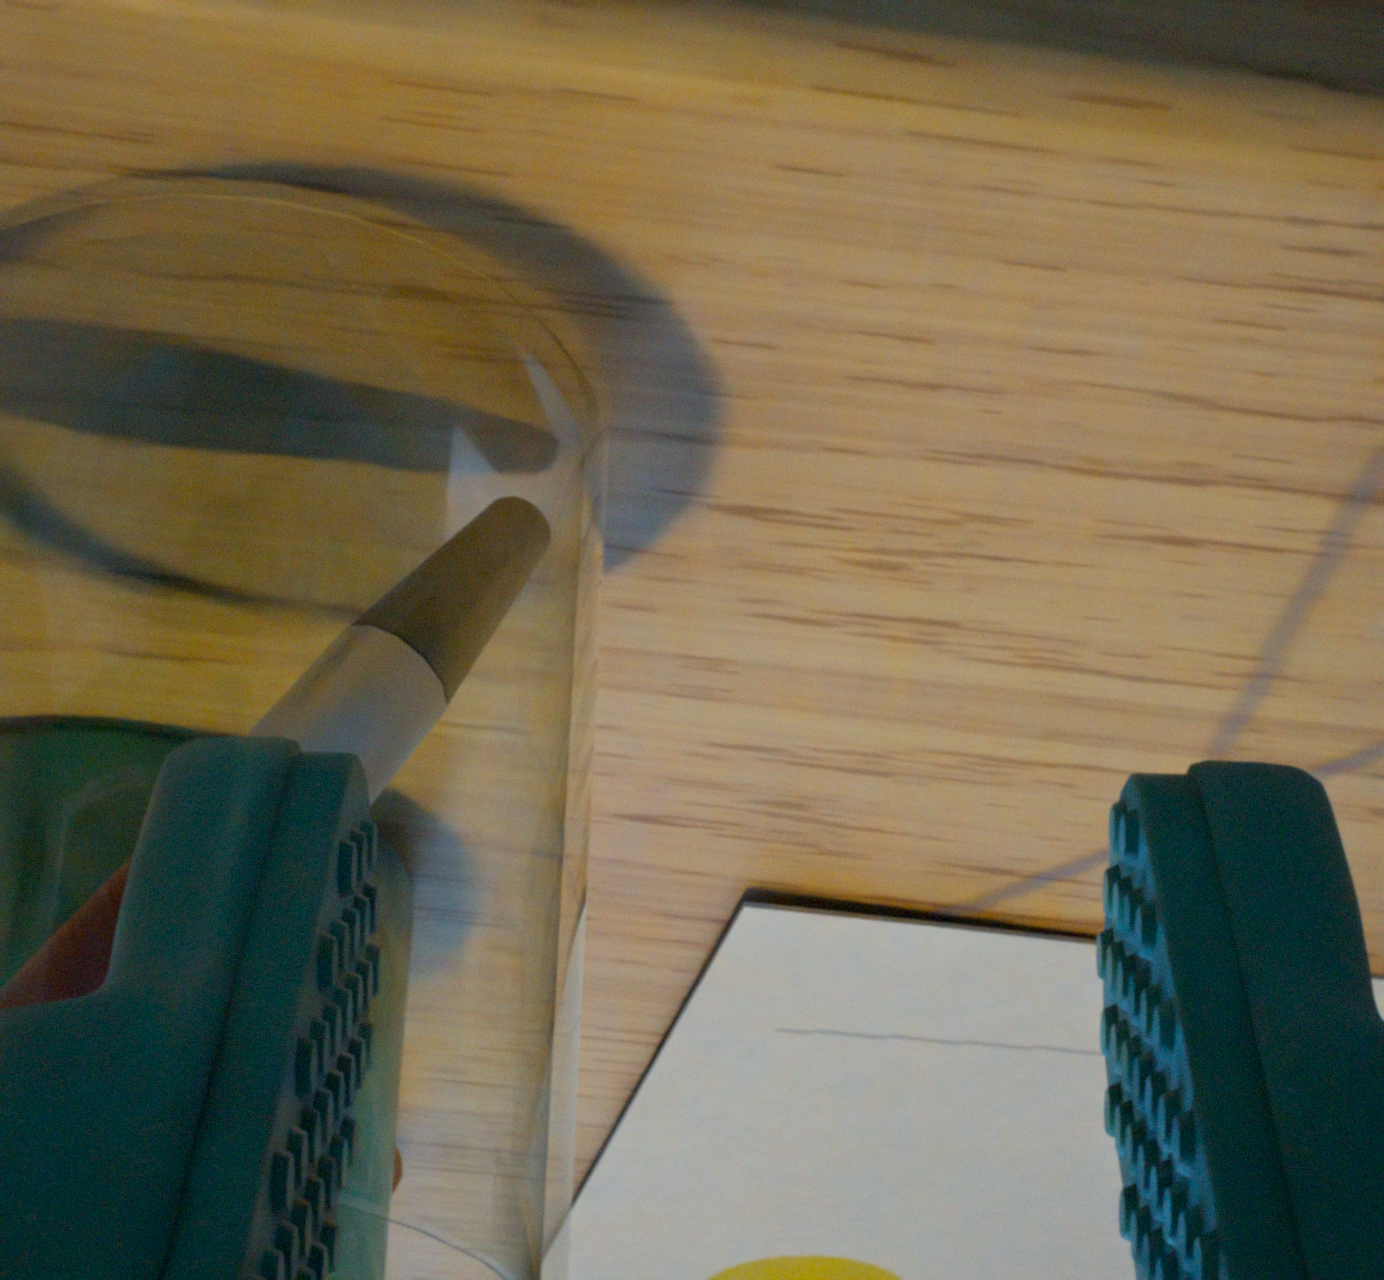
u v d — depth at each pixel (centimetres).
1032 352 27.3
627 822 34.6
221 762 16.6
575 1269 45.5
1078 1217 43.6
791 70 24.5
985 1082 39.8
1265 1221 13.6
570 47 24.4
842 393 27.9
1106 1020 17.1
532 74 24.5
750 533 29.8
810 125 24.9
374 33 24.3
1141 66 24.9
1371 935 36.3
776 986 37.4
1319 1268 13.2
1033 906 36.0
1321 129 25.0
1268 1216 13.6
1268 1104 14.3
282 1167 14.1
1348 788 33.5
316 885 15.7
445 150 25.3
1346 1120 14.0
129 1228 13.4
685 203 25.7
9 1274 13.1
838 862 35.3
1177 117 24.9
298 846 16.0
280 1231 14.3
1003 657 31.5
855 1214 43.6
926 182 25.4
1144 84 24.9
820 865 35.3
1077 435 28.3
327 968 15.5
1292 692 31.9
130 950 15.3
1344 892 15.8
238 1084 14.3
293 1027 14.7
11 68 24.6
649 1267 45.4
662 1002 38.5
